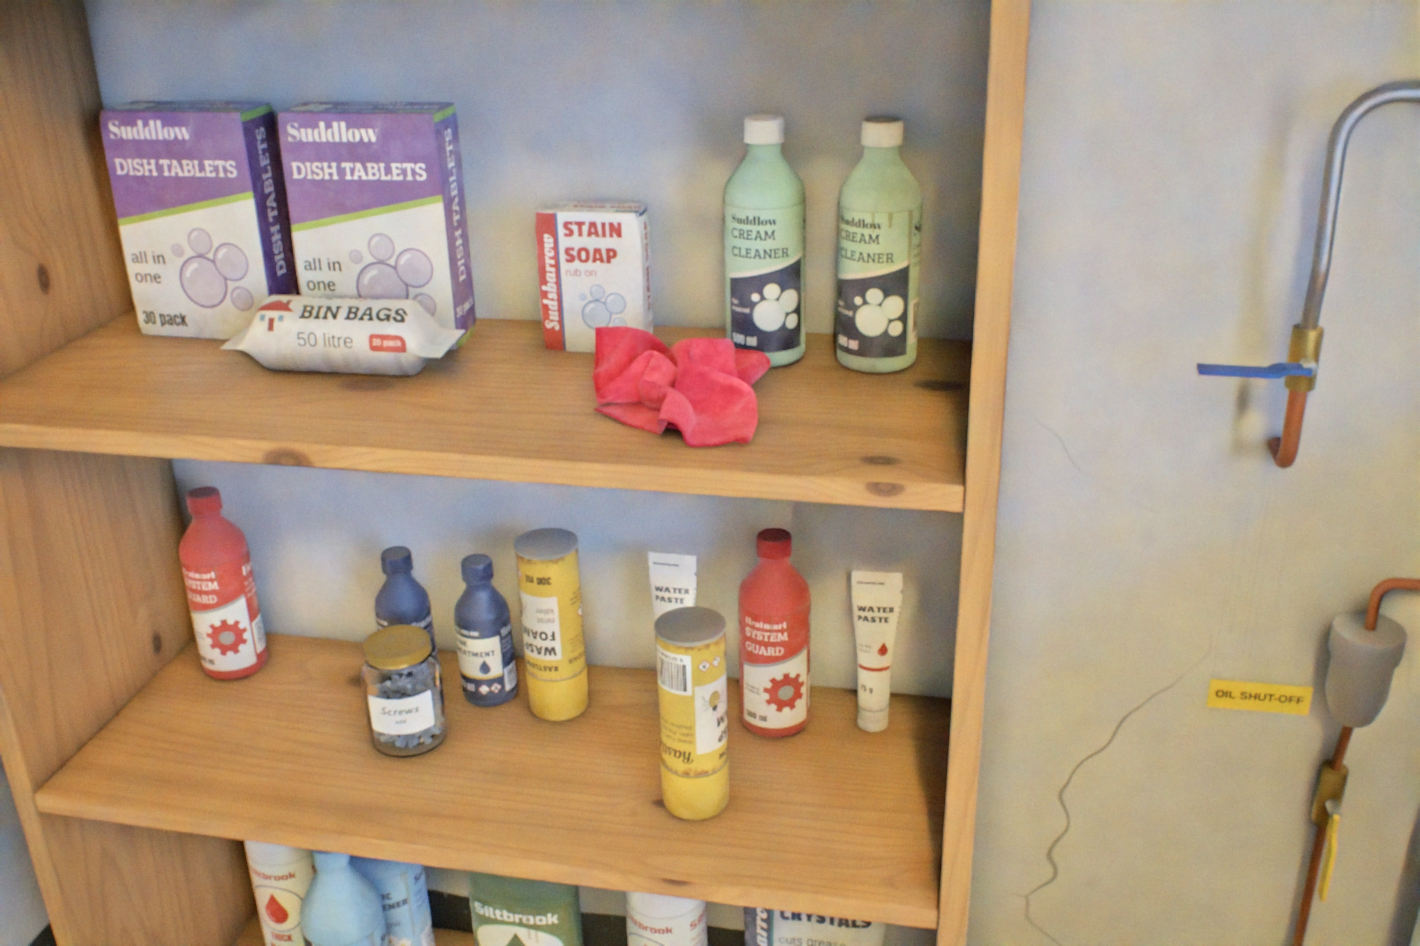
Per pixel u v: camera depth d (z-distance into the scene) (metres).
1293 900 1.360
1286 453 1.116
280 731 1.309
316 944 1.354
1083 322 1.163
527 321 1.258
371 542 1.405
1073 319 1.164
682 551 1.335
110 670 1.331
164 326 1.241
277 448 1.019
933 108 1.116
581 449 0.991
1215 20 1.048
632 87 1.159
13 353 1.168
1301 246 1.102
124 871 1.372
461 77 1.188
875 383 1.096
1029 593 1.277
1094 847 1.382
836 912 1.092
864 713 1.284
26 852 1.502
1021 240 1.145
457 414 1.057
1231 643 1.261
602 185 1.200
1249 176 1.089
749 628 1.241
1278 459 1.128
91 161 1.251
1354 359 1.130
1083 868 1.395
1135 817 1.357
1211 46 1.056
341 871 1.349
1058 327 1.169
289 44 1.204
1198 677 1.281
